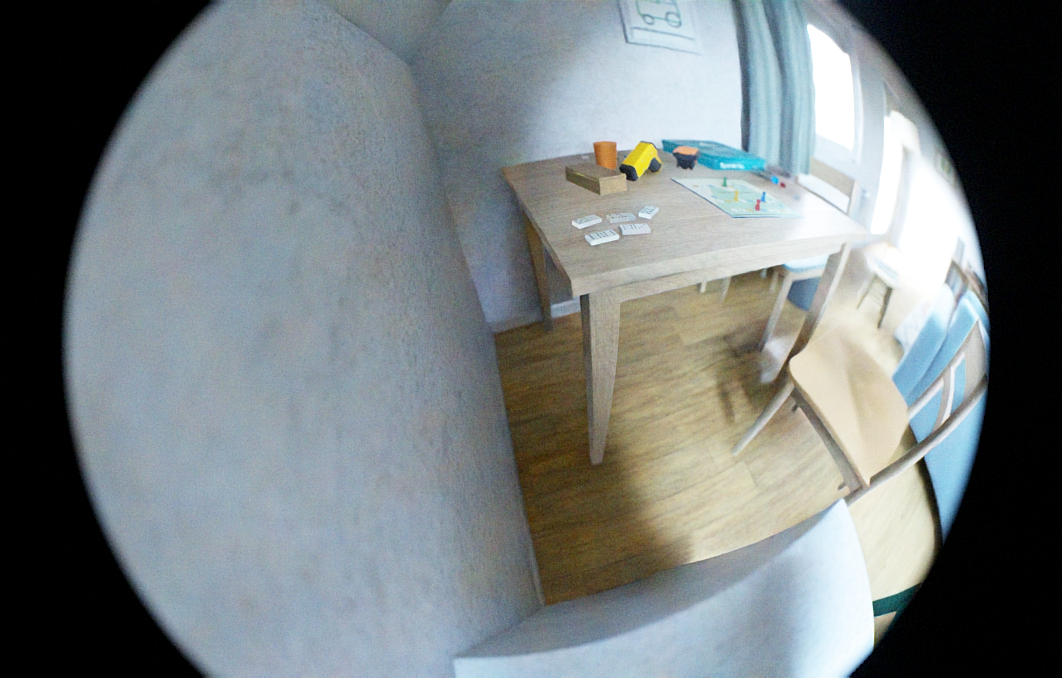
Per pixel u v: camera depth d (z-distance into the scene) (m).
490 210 1.067
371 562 0.142
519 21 0.577
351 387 0.200
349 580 0.114
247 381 0.099
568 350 1.302
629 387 1.115
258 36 0.056
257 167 0.109
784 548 0.137
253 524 0.073
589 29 0.612
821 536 0.122
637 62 0.708
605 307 0.468
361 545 0.142
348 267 0.231
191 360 0.066
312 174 0.176
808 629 0.065
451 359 0.548
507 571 0.448
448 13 0.514
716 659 0.089
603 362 0.560
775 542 0.181
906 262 1.217
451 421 0.440
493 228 1.120
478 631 0.228
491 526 0.463
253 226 0.112
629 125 0.896
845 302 1.133
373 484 0.187
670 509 0.764
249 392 0.099
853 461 0.317
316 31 0.127
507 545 0.523
